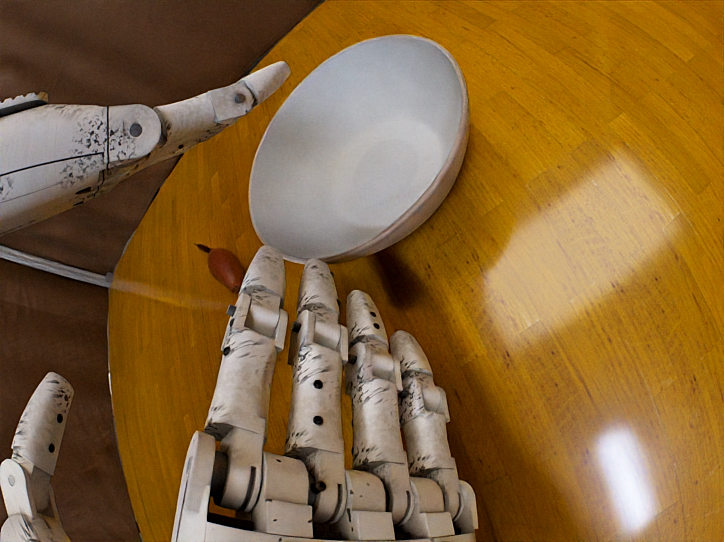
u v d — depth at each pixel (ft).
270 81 0.351
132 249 1.949
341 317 0.757
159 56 1.178
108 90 1.181
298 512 0.169
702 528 0.177
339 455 0.231
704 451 0.253
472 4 0.735
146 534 1.259
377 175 0.756
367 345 0.349
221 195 1.246
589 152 0.502
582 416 0.424
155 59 1.177
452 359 0.586
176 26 1.112
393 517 0.217
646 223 0.419
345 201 0.791
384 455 0.253
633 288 0.419
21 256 1.552
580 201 0.502
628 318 0.415
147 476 1.272
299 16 1.303
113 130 0.219
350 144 0.824
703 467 0.242
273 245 0.642
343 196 0.799
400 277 0.691
